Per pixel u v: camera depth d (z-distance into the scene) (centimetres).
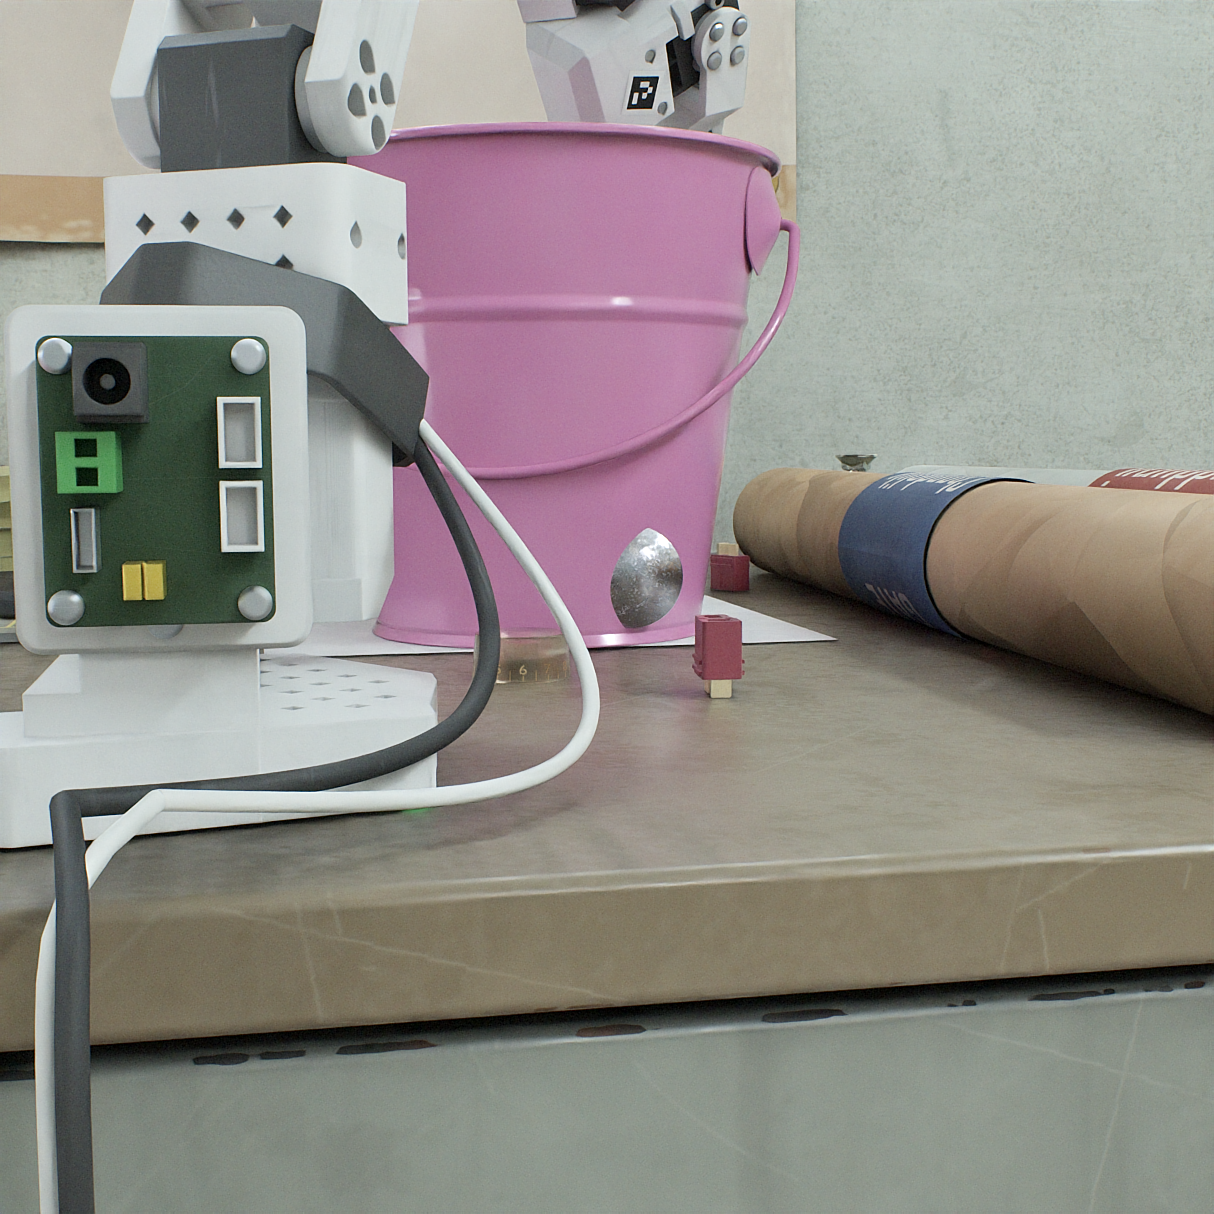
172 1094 23.4
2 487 64.9
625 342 46.8
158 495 24.7
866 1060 25.4
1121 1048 26.2
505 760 32.1
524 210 45.4
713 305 48.4
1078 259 94.5
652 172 45.9
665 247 46.7
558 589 48.0
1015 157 93.2
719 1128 25.0
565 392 46.6
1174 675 35.3
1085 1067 26.1
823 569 61.8
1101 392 95.6
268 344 25.5
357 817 27.4
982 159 92.9
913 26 91.3
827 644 49.7
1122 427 96.1
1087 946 25.2
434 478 34.1
